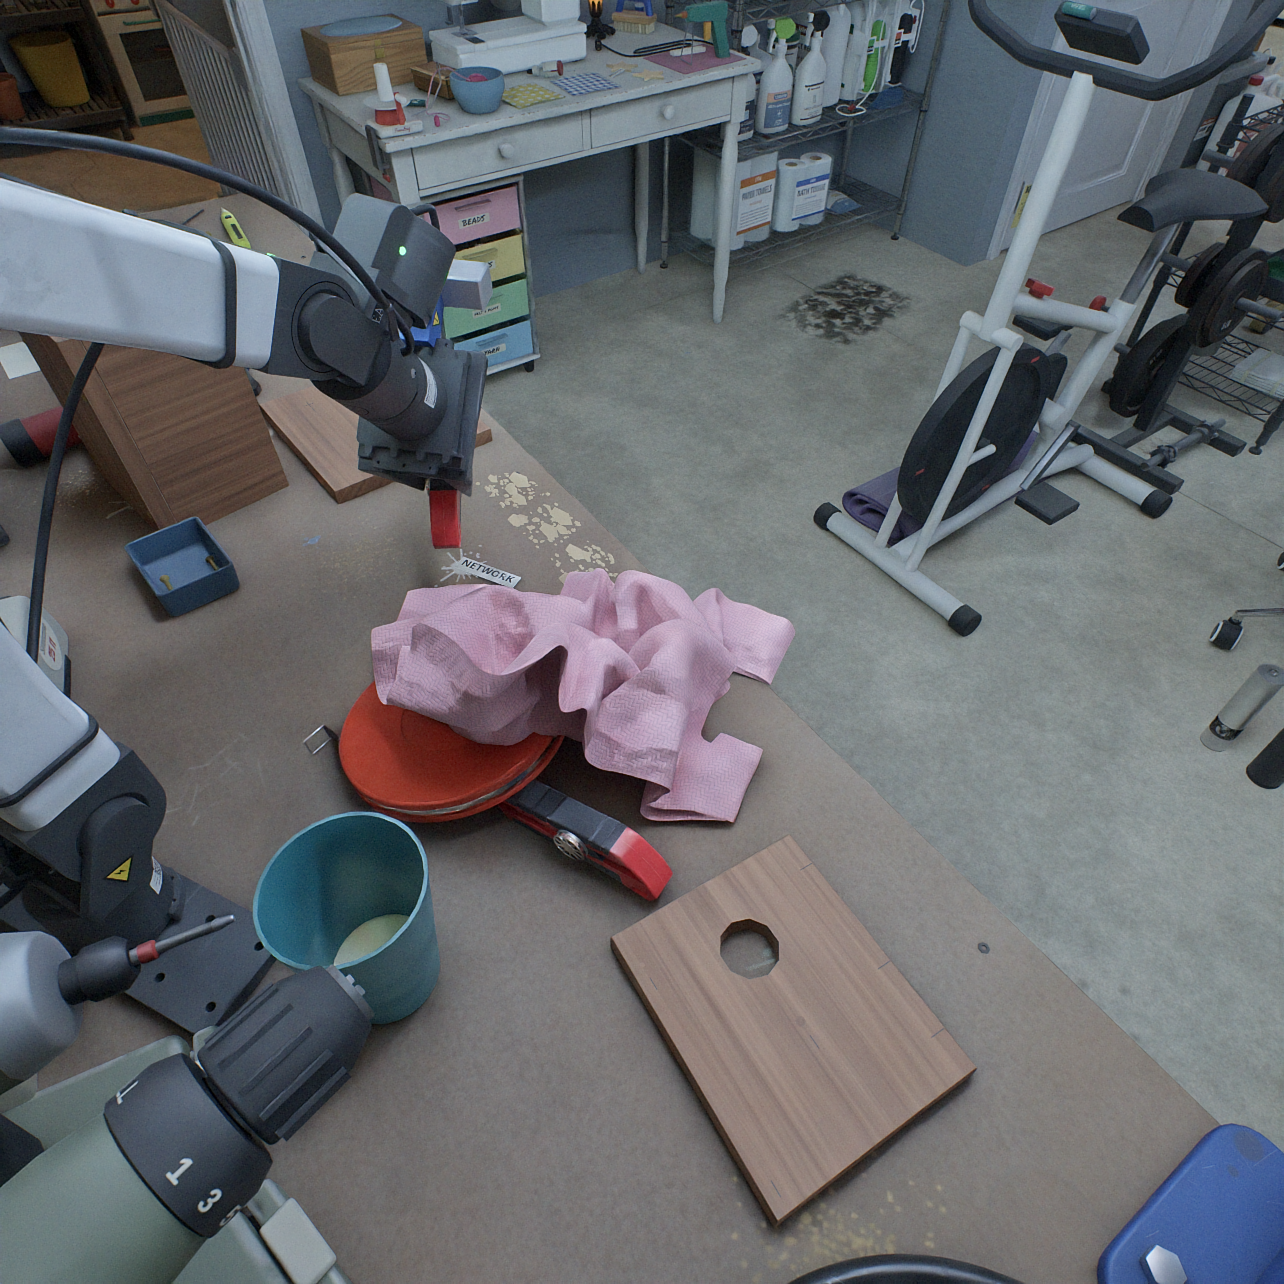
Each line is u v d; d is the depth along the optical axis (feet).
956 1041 1.665
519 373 8.839
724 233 8.790
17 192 1.101
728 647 2.322
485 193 8.032
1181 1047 4.461
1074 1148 1.547
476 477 2.856
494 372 8.515
